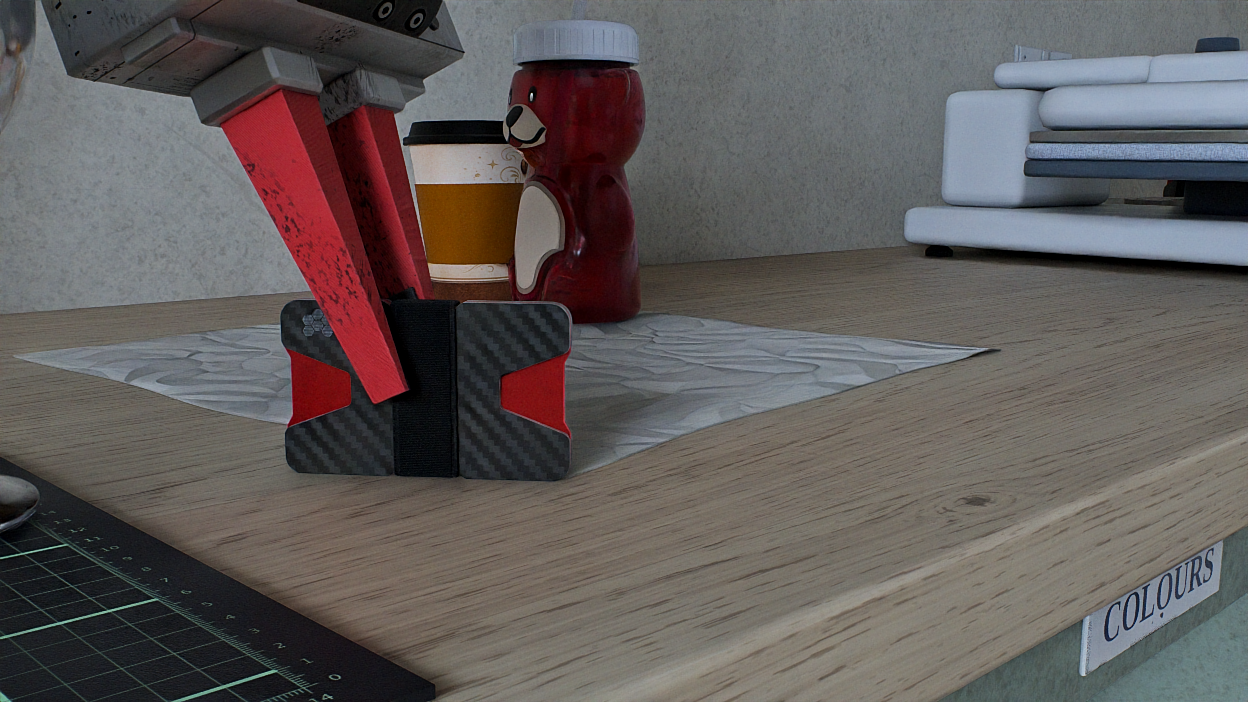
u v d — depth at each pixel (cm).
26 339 63.3
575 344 63.6
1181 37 190.0
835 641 27.3
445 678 23.0
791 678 26.3
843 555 30.4
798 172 126.3
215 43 33.0
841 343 64.8
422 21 38.9
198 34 32.3
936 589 30.2
